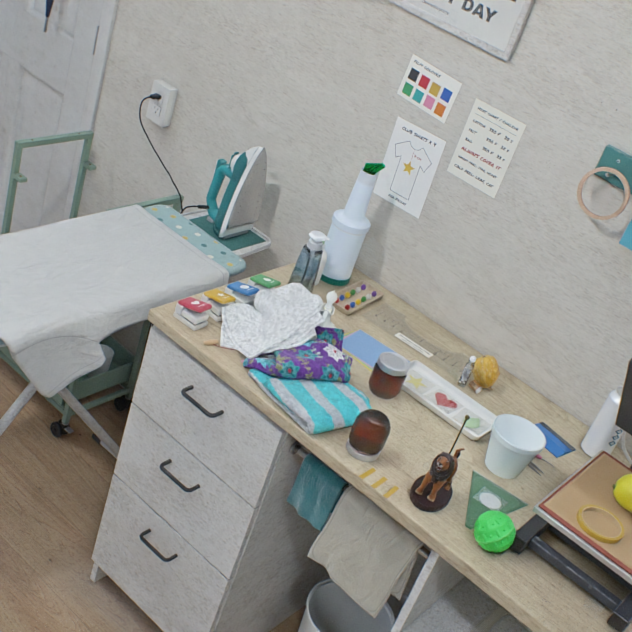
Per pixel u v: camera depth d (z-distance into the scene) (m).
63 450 3.060
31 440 3.056
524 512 1.990
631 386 1.799
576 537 1.782
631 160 2.094
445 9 2.290
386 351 2.338
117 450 2.835
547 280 2.306
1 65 3.405
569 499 1.861
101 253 2.408
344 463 1.955
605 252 2.200
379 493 1.911
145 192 3.100
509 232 2.337
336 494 2.071
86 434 3.150
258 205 2.688
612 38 2.074
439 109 2.372
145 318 2.333
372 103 2.489
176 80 2.896
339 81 2.535
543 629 1.747
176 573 2.402
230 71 2.757
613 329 2.233
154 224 2.601
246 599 2.435
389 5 2.389
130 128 3.070
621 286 2.196
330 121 2.584
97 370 3.157
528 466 2.124
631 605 1.794
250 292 2.275
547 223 2.270
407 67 2.400
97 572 2.659
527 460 2.028
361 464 1.967
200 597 2.366
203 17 2.771
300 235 2.744
